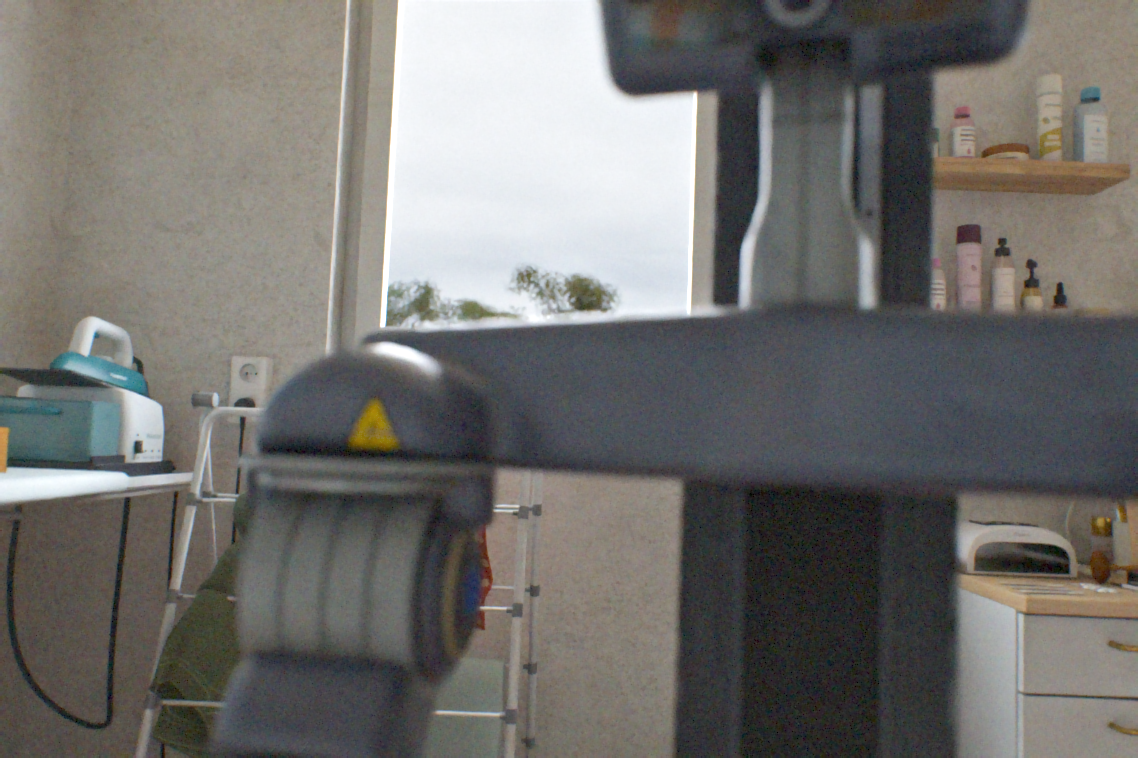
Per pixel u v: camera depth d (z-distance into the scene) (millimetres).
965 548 1577
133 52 1892
